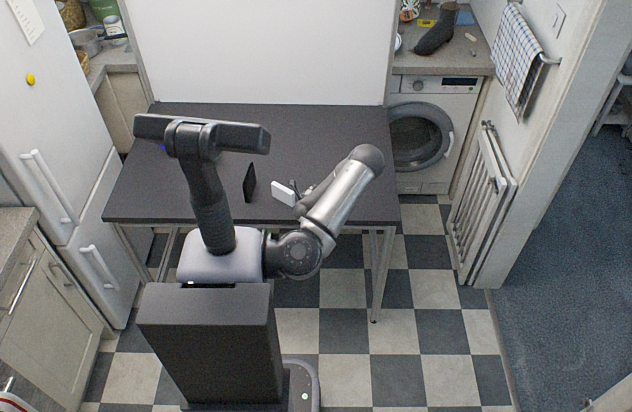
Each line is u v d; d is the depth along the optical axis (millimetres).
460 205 2351
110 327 2068
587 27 1274
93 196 1784
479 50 2078
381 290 1932
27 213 1403
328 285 2293
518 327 2154
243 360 916
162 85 1943
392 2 1669
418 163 2459
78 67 1651
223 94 1975
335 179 1065
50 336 1579
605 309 2217
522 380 1985
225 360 916
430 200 2687
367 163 1065
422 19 2268
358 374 1998
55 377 1604
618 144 3051
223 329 814
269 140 802
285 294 2256
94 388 1936
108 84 2024
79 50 1955
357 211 1596
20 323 1403
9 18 1268
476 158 2110
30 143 1379
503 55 1733
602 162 2928
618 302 2243
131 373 1986
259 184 1679
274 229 2528
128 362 2019
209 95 1979
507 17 1692
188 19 1723
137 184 1671
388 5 1677
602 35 1269
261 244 969
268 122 1921
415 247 2457
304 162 1761
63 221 1552
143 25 1740
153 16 1713
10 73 1277
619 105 3063
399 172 2497
